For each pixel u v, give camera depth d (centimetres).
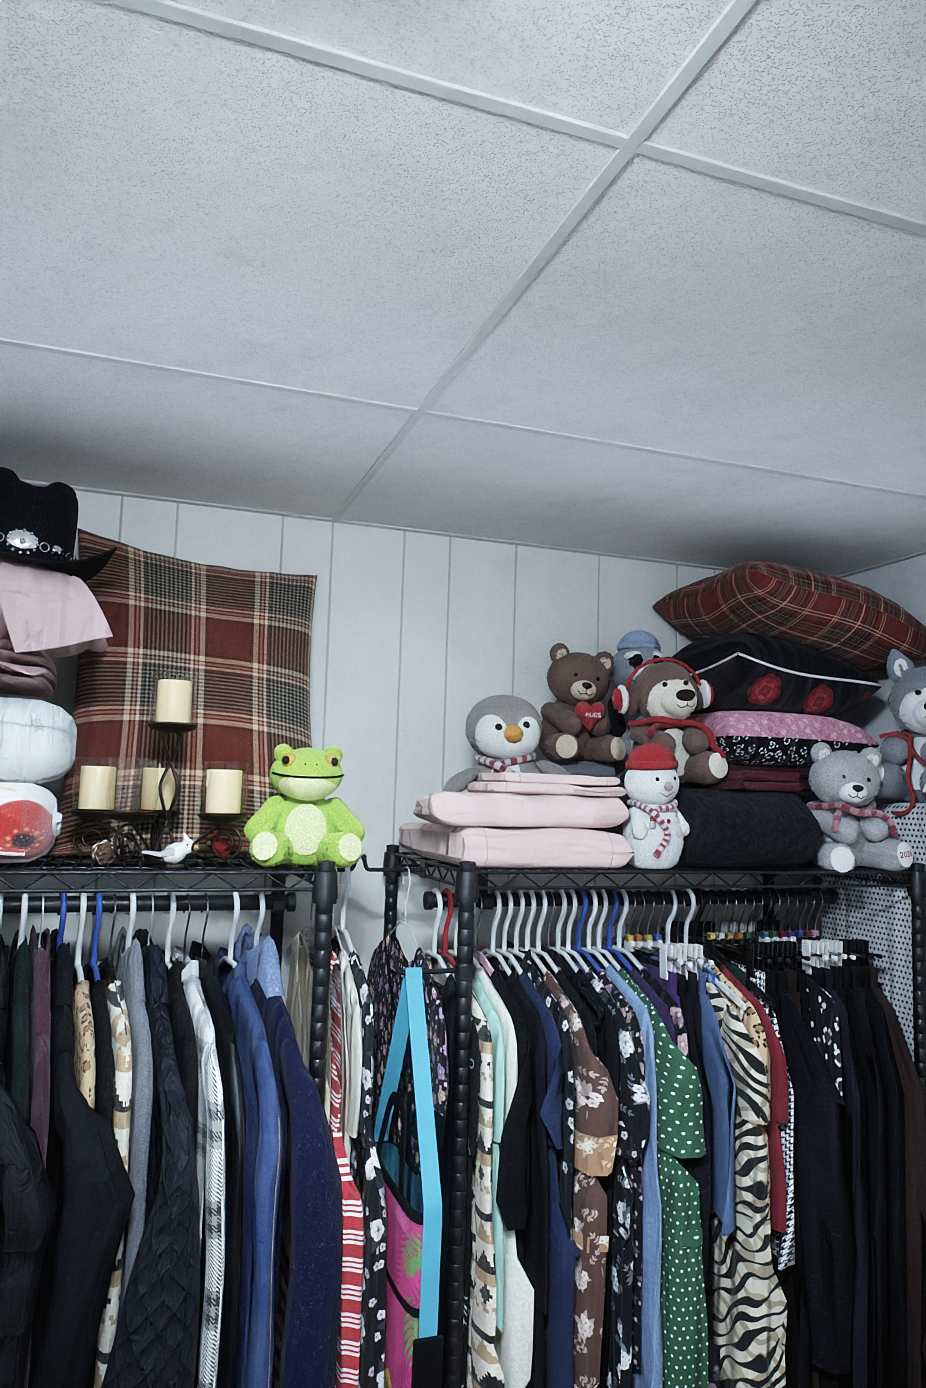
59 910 145.2
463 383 127.5
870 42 68.6
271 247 96.8
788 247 94.2
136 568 173.5
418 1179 139.0
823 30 67.7
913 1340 163.3
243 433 147.7
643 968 168.5
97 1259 115.9
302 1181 123.3
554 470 160.4
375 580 196.1
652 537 199.6
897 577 212.6
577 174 84.1
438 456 155.3
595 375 123.9
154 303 108.7
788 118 76.5
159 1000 138.5
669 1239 147.3
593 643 211.9
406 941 191.7
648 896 179.2
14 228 94.7
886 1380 160.5
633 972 167.0
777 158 81.2
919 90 73.1
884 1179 163.4
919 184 84.1
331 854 141.6
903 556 208.9
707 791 169.2
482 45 69.9
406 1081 155.1
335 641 192.1
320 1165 123.3
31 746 131.5
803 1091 162.5
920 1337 163.5
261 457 158.2
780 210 88.3
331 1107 141.6
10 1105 118.9
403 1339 127.0
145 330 115.2
